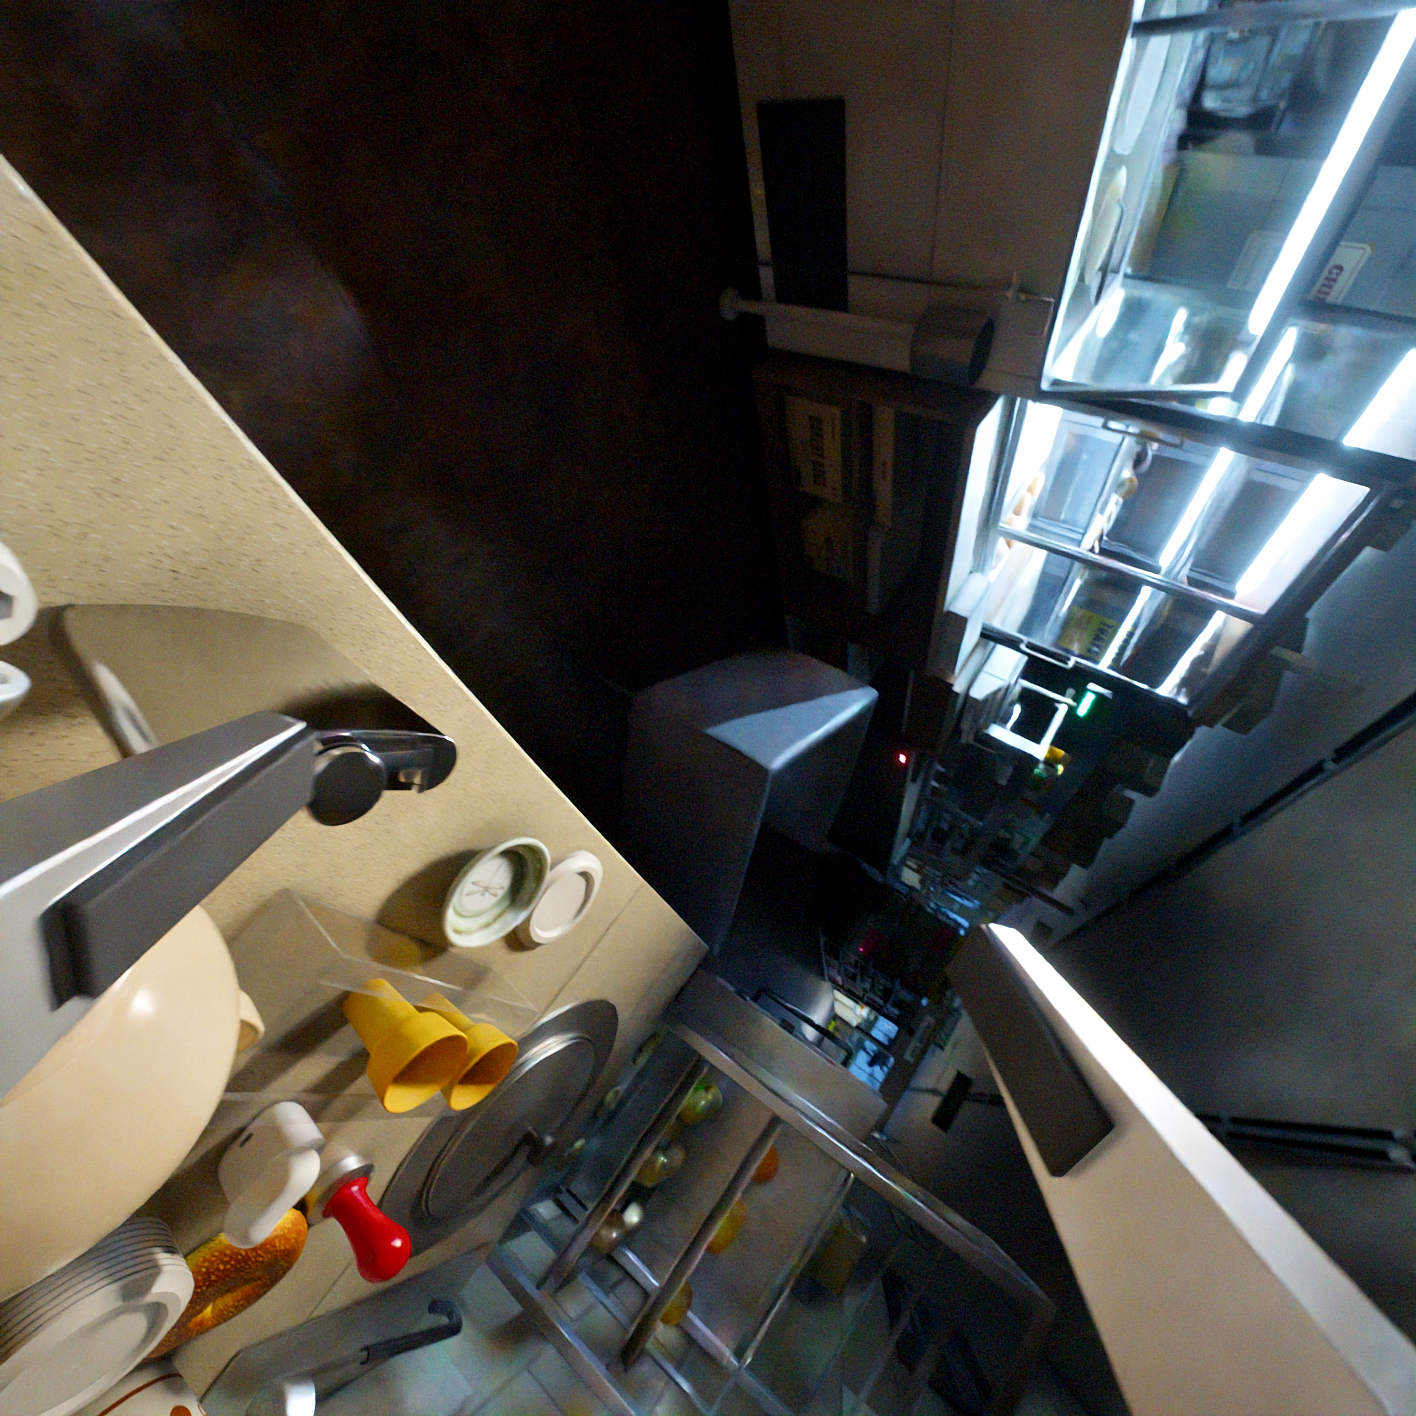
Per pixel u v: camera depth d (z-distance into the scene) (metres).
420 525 1.161
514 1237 1.143
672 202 1.264
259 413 0.855
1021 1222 4.850
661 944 0.807
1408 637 3.692
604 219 1.158
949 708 2.244
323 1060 0.380
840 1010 15.782
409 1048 0.335
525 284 1.096
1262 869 4.184
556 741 1.824
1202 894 5.023
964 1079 7.762
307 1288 0.476
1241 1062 3.226
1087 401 1.360
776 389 1.715
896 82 0.997
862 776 3.348
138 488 0.188
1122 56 0.810
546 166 1.016
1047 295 1.130
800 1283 1.843
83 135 0.589
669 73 1.107
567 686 1.754
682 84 1.141
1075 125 0.905
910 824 3.843
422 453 1.096
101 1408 0.326
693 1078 1.046
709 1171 1.364
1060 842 8.911
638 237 1.241
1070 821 7.995
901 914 6.891
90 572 0.187
